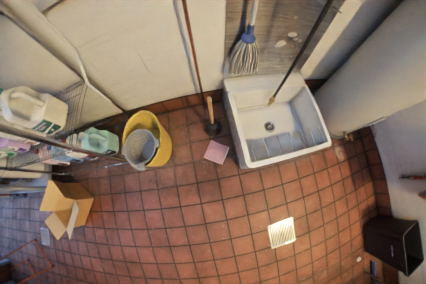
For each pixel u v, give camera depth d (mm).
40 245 716
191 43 504
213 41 574
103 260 747
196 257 792
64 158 688
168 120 1082
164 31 465
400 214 565
